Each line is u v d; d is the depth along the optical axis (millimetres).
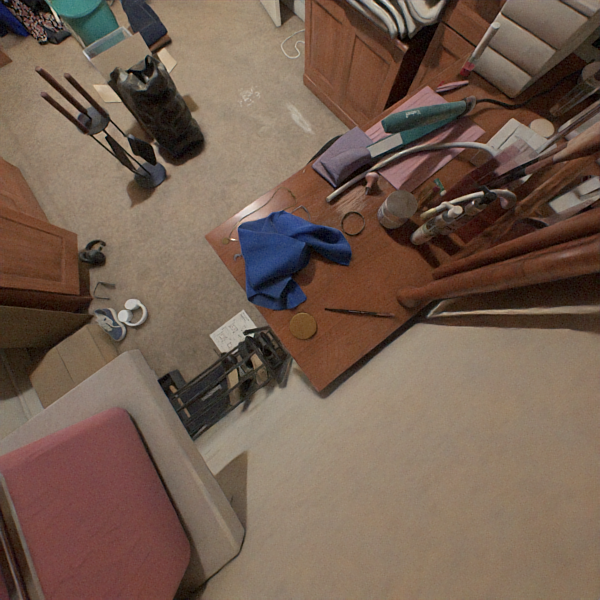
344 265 352
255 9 1524
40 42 1517
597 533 71
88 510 125
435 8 673
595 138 203
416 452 142
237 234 370
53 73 1476
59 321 1021
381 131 395
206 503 173
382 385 246
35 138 1374
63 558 107
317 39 1095
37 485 114
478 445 120
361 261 352
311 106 1344
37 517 108
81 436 144
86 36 1248
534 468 95
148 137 1343
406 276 345
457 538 92
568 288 180
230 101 1374
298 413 345
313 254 358
